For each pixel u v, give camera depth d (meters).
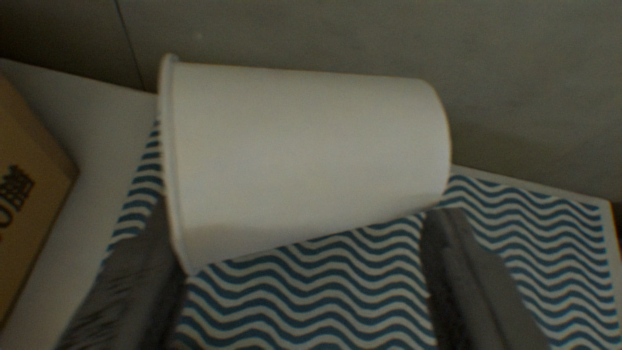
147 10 0.424
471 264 0.114
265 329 0.325
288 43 0.434
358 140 0.126
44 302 0.306
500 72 0.423
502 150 0.554
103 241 0.332
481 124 0.509
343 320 0.339
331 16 0.392
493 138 0.532
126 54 0.496
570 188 0.618
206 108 0.116
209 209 0.116
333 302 0.344
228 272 0.338
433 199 0.145
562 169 0.573
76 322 0.093
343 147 0.125
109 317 0.094
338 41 0.420
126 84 0.555
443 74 0.439
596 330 0.376
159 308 0.113
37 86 0.378
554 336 0.367
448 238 0.124
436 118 0.136
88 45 0.492
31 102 0.370
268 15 0.404
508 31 0.375
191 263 0.125
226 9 0.405
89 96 0.383
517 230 0.406
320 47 0.432
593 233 0.421
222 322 0.322
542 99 0.450
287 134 0.120
